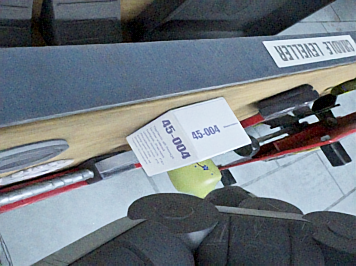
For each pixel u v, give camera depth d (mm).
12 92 150
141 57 200
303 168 1161
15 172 294
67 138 213
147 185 810
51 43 642
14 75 154
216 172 701
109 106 175
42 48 167
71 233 674
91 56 181
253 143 667
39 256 629
